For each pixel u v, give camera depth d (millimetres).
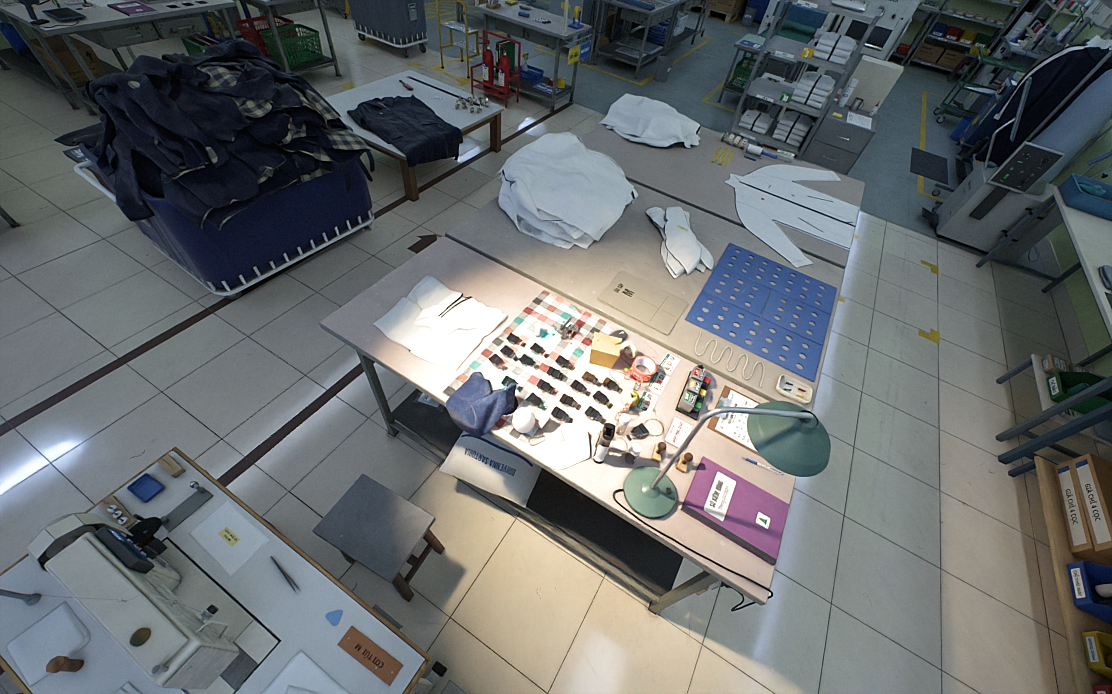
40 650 1060
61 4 3436
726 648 1889
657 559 1936
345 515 1623
